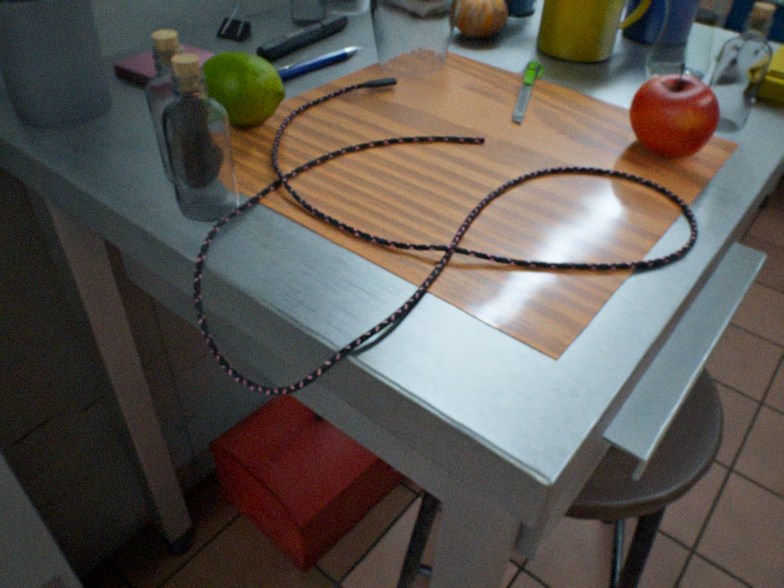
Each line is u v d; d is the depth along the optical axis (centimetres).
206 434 106.5
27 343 72.2
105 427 87.5
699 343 50.7
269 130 51.8
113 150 48.6
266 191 44.2
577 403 31.4
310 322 35.0
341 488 95.2
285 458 95.5
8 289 67.5
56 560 72.9
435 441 31.9
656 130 48.4
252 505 100.1
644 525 65.6
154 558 100.4
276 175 46.5
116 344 71.5
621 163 49.9
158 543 102.3
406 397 31.6
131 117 52.9
